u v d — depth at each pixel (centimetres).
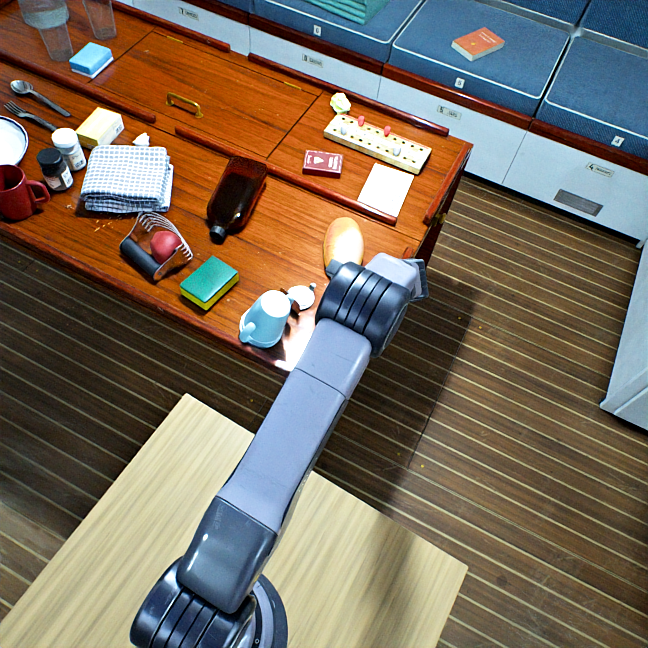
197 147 137.3
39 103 141.3
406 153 138.1
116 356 187.9
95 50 148.9
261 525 52.7
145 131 138.9
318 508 96.7
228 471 98.9
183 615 52.6
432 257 220.2
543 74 211.2
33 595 86.7
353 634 87.1
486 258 222.0
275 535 53.1
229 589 52.7
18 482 164.5
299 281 118.6
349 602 89.4
